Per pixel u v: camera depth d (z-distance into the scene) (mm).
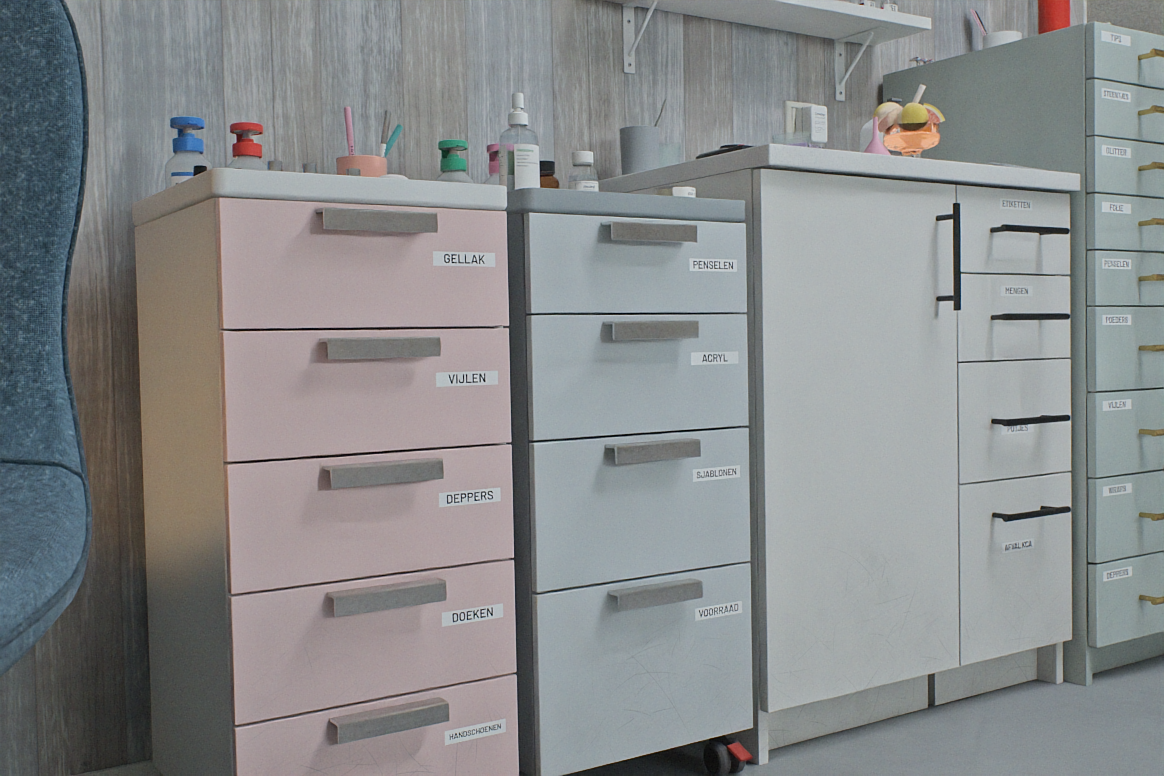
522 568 1574
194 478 1430
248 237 1334
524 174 1630
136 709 1718
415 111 1934
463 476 1486
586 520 1586
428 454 1459
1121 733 1895
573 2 2093
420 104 1939
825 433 1816
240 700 1340
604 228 1592
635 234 1588
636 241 1621
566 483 1568
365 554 1417
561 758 1573
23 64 790
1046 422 2038
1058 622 2136
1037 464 2094
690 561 1683
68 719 1668
